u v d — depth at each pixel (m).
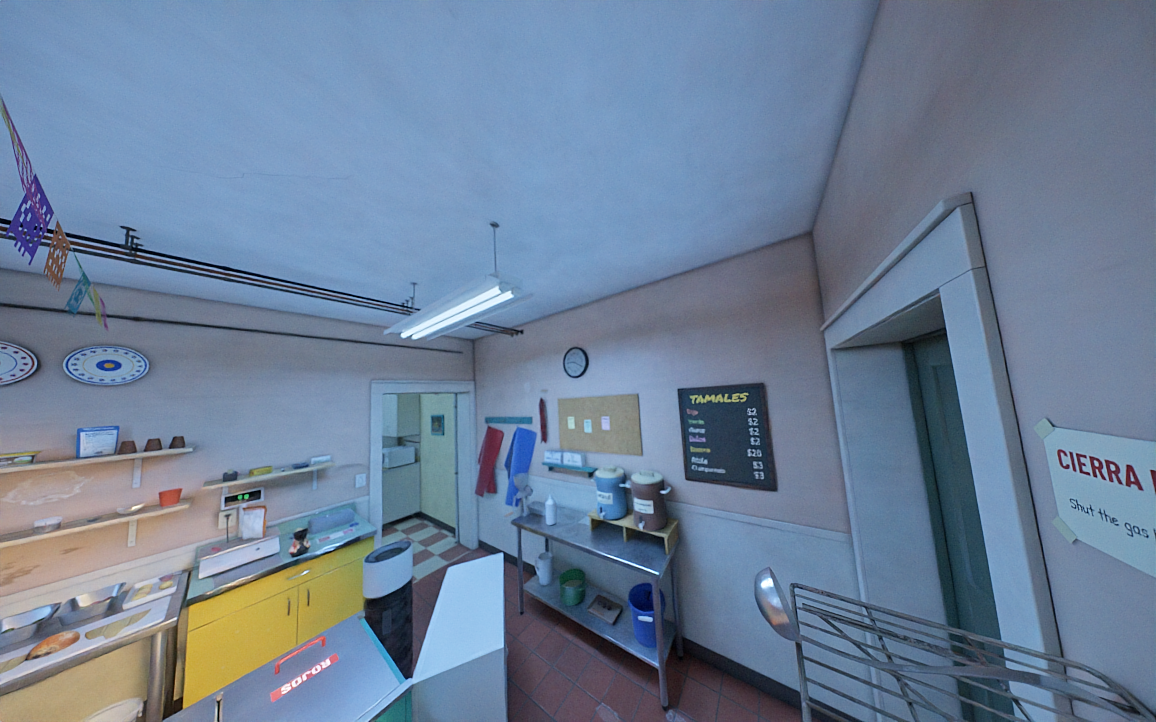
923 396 1.095
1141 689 0.268
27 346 1.330
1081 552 0.310
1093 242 0.266
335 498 2.224
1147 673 0.262
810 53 0.662
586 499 2.289
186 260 1.199
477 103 0.727
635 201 1.142
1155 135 0.217
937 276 0.474
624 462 2.085
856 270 0.892
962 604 0.997
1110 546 0.279
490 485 2.978
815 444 1.414
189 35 0.557
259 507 1.755
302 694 0.851
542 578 2.189
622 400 2.102
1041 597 0.355
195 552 1.664
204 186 0.924
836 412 1.313
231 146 0.794
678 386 1.856
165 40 0.562
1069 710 0.340
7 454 1.220
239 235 1.186
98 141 0.752
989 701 0.917
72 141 0.746
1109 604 0.287
